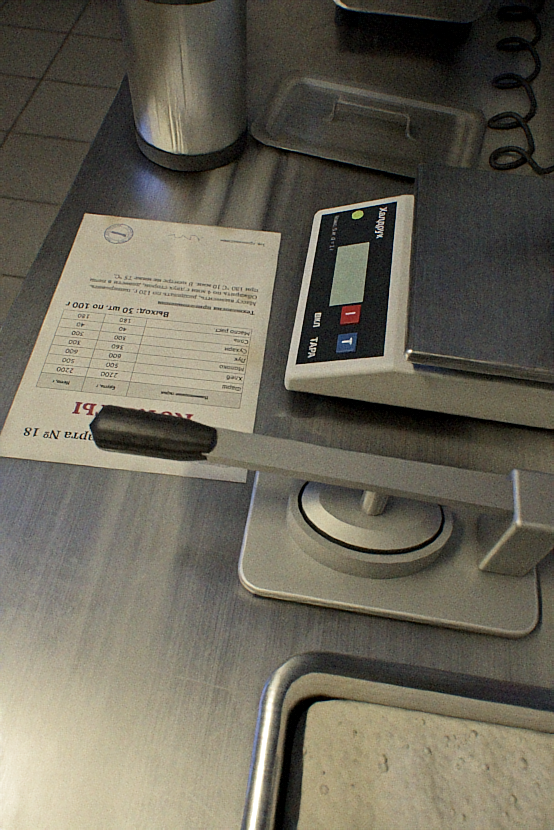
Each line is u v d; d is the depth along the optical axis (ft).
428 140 2.611
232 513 1.736
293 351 1.876
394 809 1.292
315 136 2.601
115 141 2.551
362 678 1.323
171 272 2.187
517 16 3.122
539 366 1.615
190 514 1.730
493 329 1.674
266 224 2.332
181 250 2.243
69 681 1.502
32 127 7.077
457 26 2.978
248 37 2.979
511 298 1.733
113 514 1.723
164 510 1.734
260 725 1.271
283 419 1.898
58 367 1.965
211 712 1.477
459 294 1.735
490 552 1.535
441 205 1.920
